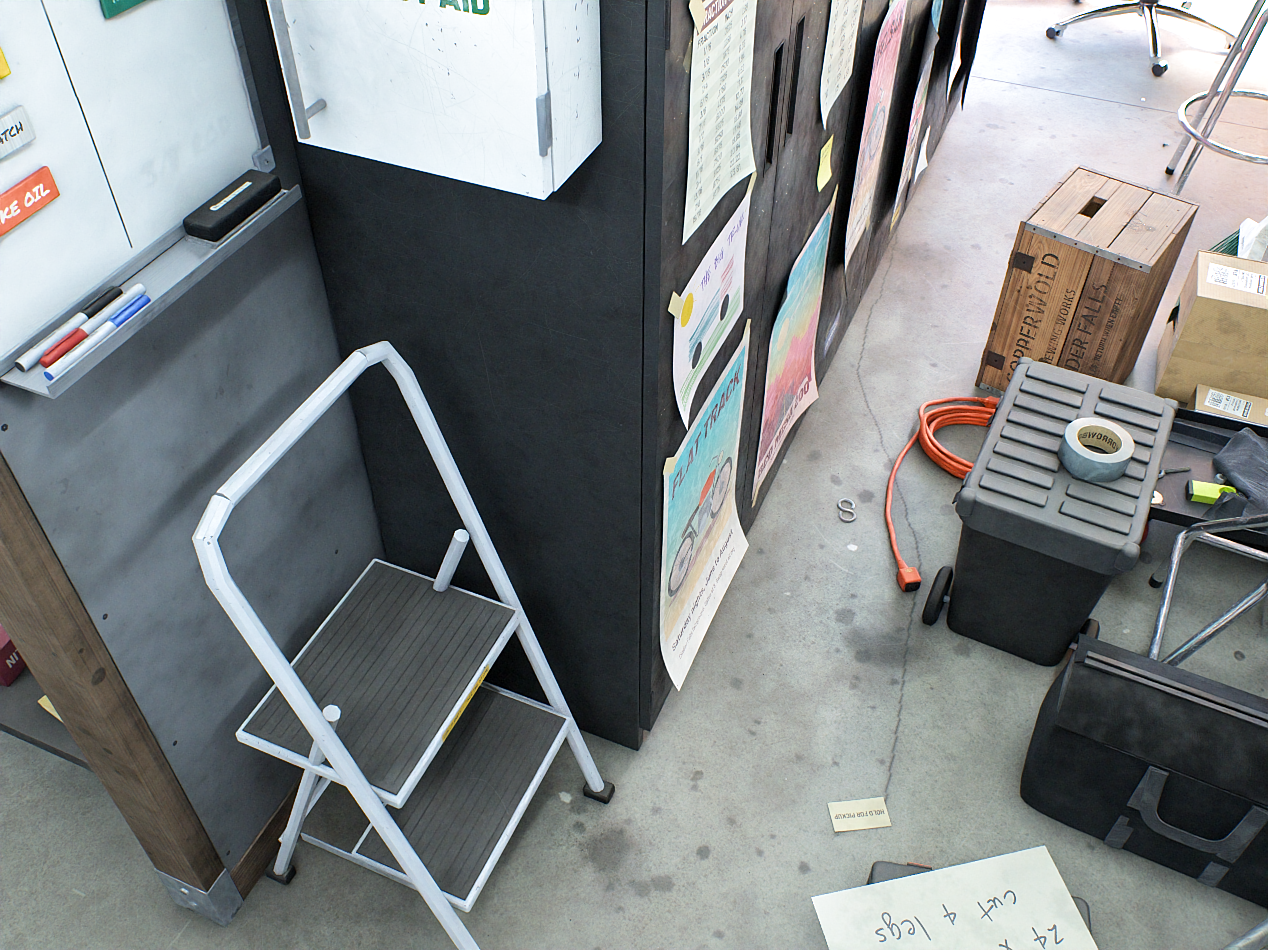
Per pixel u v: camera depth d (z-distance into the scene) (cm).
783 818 196.0
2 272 106.4
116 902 185.0
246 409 149.2
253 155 133.9
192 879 171.8
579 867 189.5
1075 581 198.5
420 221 141.2
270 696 156.2
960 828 194.8
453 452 169.3
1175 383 272.4
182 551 145.3
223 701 163.6
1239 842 173.9
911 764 203.7
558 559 176.3
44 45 103.7
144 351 128.8
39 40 103.1
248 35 129.9
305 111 113.5
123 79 113.2
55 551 124.8
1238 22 434.4
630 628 180.7
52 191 108.2
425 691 156.8
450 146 113.6
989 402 271.1
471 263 142.3
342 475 176.4
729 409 183.8
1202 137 312.1
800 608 229.1
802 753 205.2
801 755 204.9
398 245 145.5
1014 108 383.5
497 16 101.7
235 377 145.2
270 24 130.4
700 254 144.3
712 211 143.8
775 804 197.9
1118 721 176.5
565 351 145.8
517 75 104.9
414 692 156.7
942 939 173.3
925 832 194.2
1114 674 178.5
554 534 172.5
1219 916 183.9
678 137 123.7
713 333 160.5
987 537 201.3
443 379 159.2
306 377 159.9
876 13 204.5
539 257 137.1
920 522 246.2
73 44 106.6
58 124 107.5
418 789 173.0
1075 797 187.5
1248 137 369.6
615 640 184.6
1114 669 178.7
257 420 152.1
